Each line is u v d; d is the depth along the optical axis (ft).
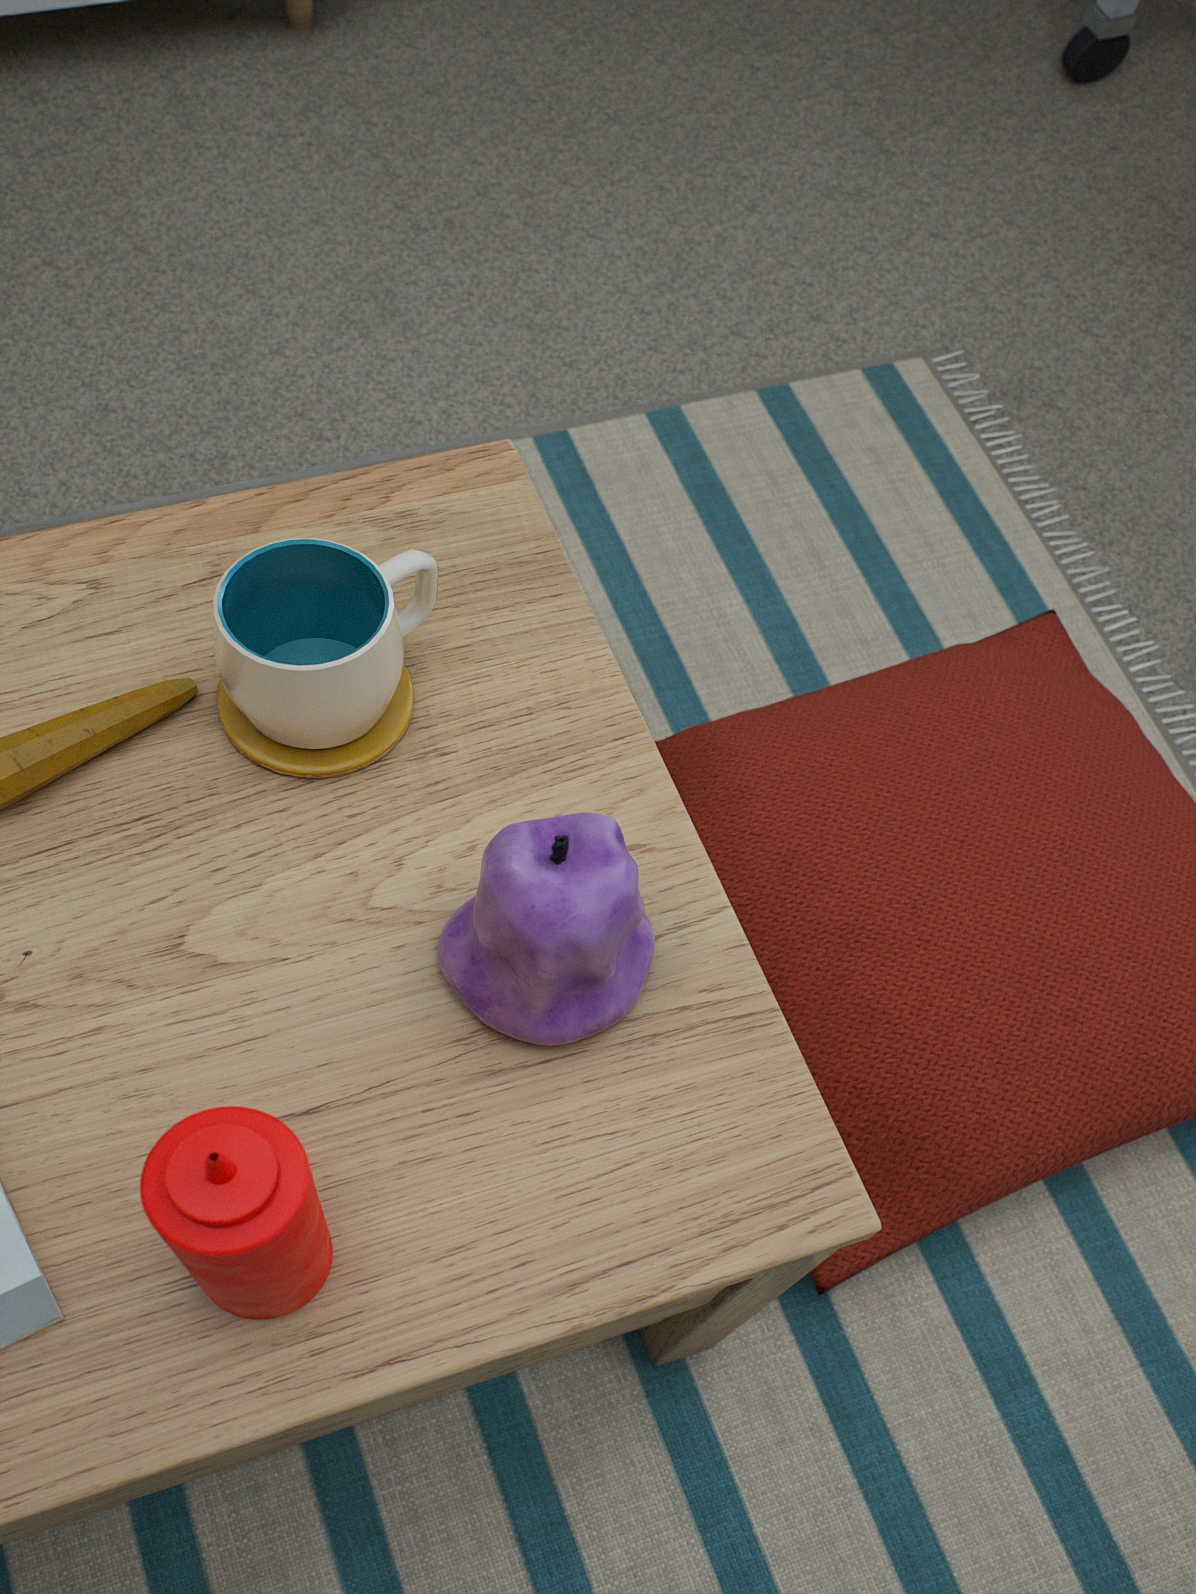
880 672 4.173
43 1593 3.307
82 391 4.851
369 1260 2.277
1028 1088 3.548
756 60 5.896
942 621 4.728
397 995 2.473
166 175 5.325
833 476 4.957
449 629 2.808
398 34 5.778
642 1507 3.492
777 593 4.721
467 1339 2.238
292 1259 1.941
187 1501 3.414
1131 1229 3.895
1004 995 3.600
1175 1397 3.712
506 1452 3.520
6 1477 2.100
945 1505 3.552
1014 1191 3.662
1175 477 5.099
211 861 2.552
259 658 2.370
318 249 5.228
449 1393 3.568
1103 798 3.884
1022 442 5.109
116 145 5.371
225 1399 2.171
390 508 2.923
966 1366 3.701
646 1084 2.441
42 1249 2.243
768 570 4.758
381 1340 2.227
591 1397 3.592
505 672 2.776
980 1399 3.669
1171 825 3.902
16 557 2.795
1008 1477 3.593
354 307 5.120
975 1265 3.816
